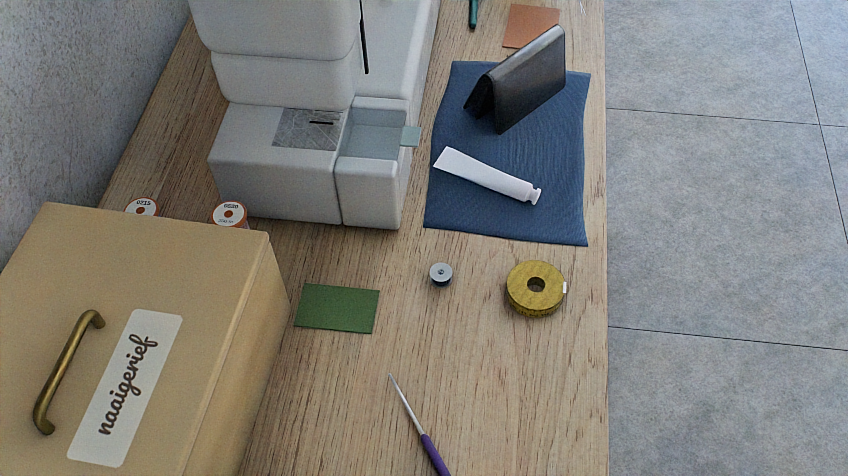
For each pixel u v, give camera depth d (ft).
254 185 2.285
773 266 5.168
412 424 2.024
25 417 1.655
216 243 1.918
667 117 6.006
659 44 6.513
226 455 1.851
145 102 2.898
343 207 2.315
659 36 6.574
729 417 4.549
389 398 2.069
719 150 5.792
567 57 2.853
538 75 2.595
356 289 2.267
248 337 1.895
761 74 6.270
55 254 1.910
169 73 2.853
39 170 2.272
